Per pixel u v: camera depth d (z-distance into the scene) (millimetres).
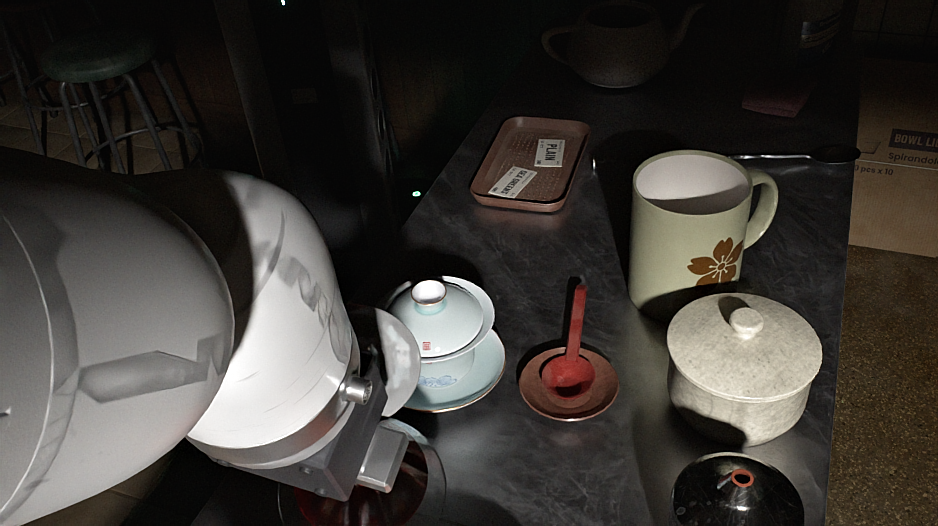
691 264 709
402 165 2725
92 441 163
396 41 2564
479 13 2402
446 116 2667
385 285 827
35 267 147
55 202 164
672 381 654
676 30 1090
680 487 529
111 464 174
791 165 930
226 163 2838
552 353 720
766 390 600
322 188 1752
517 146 996
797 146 958
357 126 1661
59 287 151
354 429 367
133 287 170
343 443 356
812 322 745
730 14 2155
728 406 613
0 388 134
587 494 628
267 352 261
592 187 926
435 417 695
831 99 1030
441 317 665
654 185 764
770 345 622
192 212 258
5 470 141
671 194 778
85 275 159
